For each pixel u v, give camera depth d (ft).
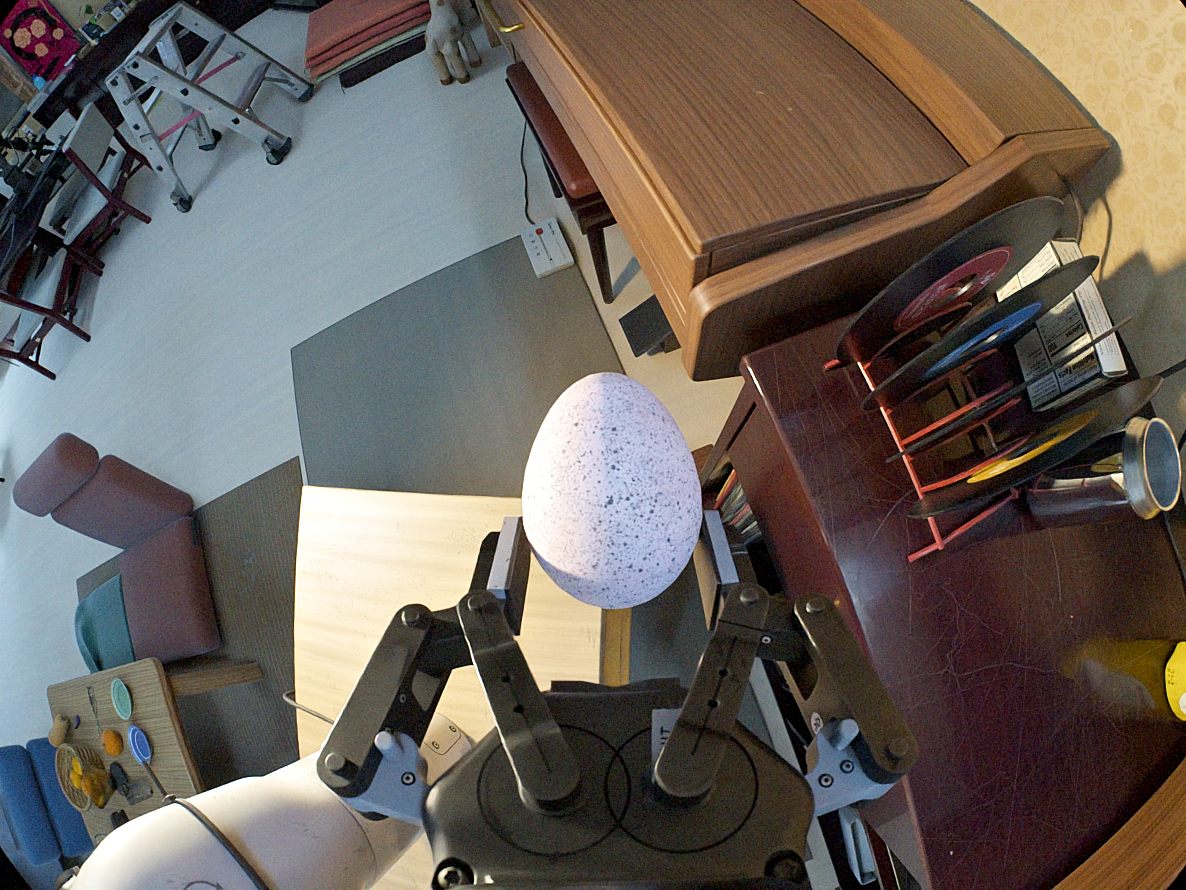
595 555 0.453
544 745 0.280
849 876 2.188
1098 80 0.654
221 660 3.460
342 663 1.253
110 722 2.143
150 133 3.704
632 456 0.453
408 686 0.356
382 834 0.660
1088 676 0.759
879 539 0.945
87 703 2.199
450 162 4.467
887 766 0.255
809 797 0.254
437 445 3.693
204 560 3.721
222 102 3.841
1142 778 0.610
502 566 0.474
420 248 4.210
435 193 4.373
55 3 3.631
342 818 0.606
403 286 4.124
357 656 1.254
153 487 3.285
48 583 4.002
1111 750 0.676
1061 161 0.748
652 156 0.962
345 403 3.888
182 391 4.264
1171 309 0.747
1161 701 0.666
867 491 0.973
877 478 0.977
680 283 1.104
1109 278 0.957
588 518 0.448
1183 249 0.635
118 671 2.239
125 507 3.119
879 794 0.270
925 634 0.878
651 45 1.077
